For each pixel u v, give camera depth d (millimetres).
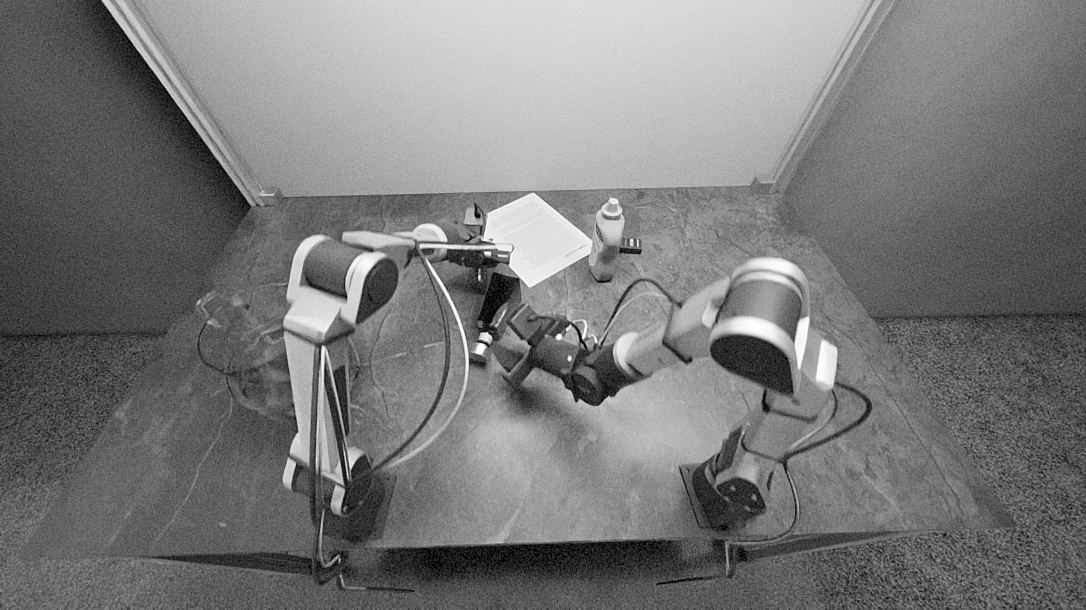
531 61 824
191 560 783
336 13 748
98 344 1748
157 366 752
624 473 622
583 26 776
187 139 1045
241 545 566
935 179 1188
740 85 875
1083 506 1306
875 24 760
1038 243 1417
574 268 901
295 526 580
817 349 334
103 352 1721
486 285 872
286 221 1016
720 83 870
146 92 947
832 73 846
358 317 396
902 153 1115
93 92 945
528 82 858
